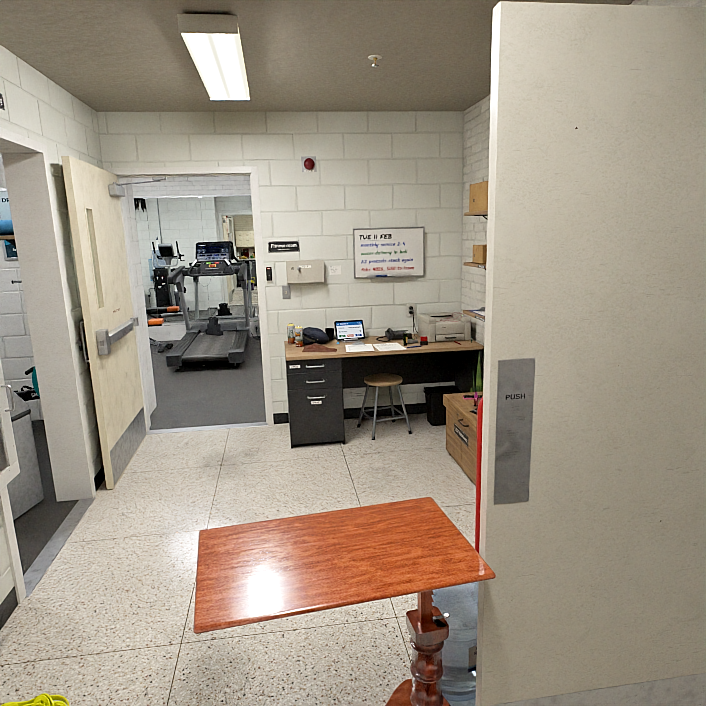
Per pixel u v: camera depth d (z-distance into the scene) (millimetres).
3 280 4900
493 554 1518
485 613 1556
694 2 2073
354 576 1431
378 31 2682
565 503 1517
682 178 1364
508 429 1441
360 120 4459
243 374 6700
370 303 4793
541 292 1375
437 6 2403
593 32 1258
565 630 1610
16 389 5116
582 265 1375
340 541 1595
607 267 1386
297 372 4191
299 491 3609
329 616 2423
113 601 2566
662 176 1355
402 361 4936
